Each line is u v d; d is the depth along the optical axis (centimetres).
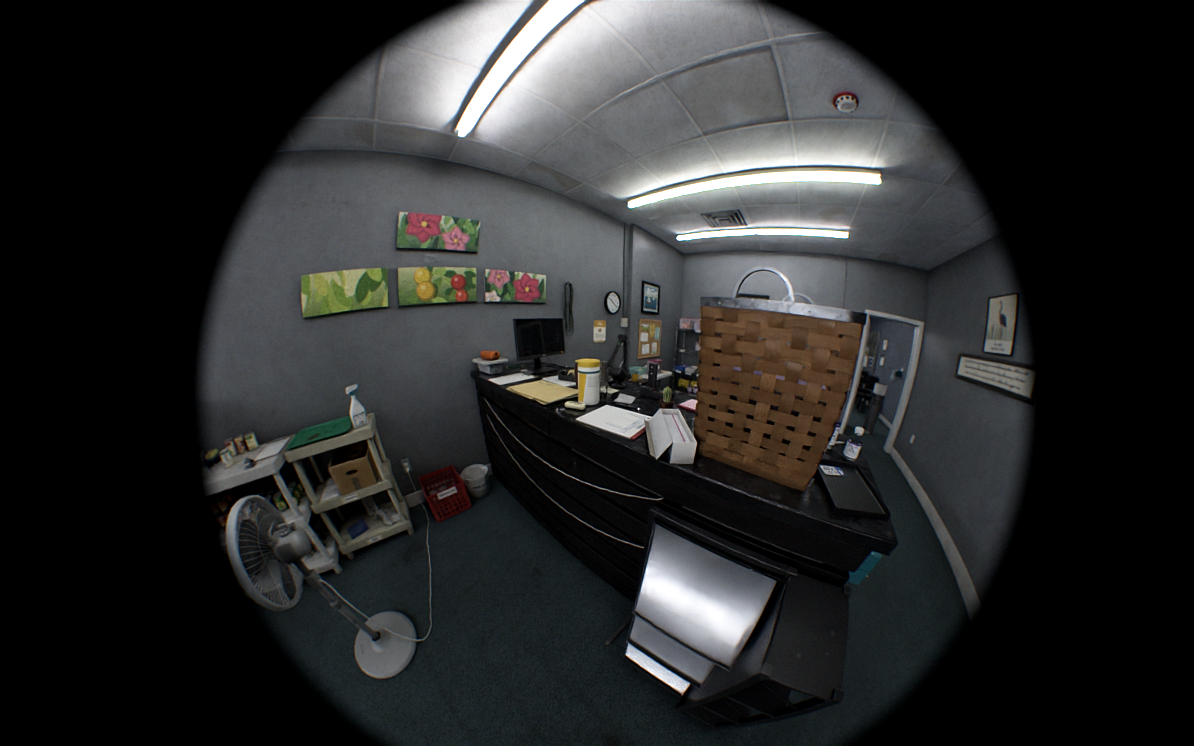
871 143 49.2
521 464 152.9
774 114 65.7
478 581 109.0
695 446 65.3
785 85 42.8
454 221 133.2
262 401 55.0
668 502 77.0
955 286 92.6
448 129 78.2
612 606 105.2
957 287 89.6
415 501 156.6
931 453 130.9
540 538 150.4
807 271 273.4
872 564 39.3
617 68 54.3
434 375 158.9
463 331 169.8
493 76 47.5
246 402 44.5
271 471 46.3
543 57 43.9
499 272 176.4
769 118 70.2
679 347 458.6
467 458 194.3
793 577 43.5
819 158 85.9
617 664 73.3
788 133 76.4
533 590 110.7
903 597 59.6
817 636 26.8
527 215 179.9
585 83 64.2
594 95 73.7
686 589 55.6
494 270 172.4
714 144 108.7
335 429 91.9
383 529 111.2
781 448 53.1
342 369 101.9
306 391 82.2
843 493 46.6
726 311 55.0
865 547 32.5
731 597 49.3
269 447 54.7
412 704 31.7
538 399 113.0
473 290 164.1
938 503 98.0
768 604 46.1
